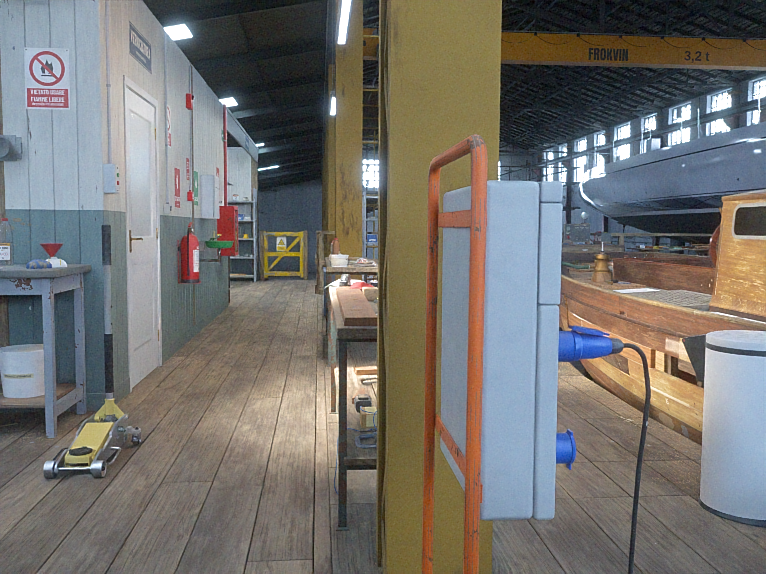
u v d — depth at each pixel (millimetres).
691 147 17240
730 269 4829
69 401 4128
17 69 4274
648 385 1307
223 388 5111
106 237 3685
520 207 1191
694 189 17349
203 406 4595
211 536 2662
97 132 4338
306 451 3683
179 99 6749
